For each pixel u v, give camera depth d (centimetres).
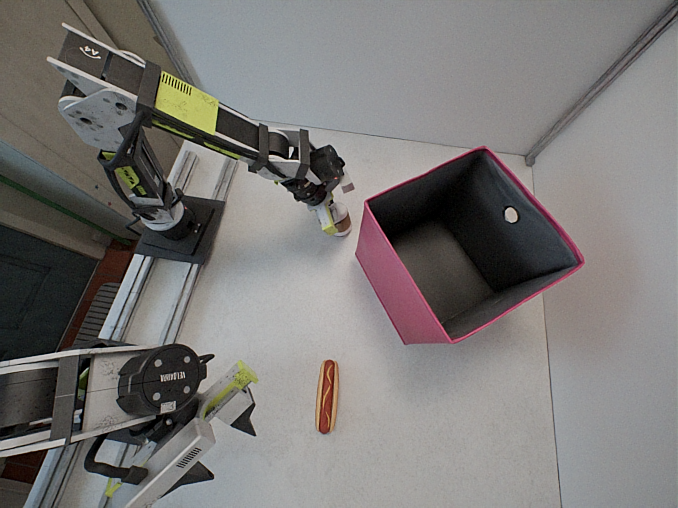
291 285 71.7
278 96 80.2
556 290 66.8
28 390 22.3
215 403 34.4
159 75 35.9
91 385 24.1
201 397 34.7
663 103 48.7
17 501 110.5
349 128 87.2
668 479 39.9
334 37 62.5
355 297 70.7
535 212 49.6
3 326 122.1
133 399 23.9
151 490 24.8
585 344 56.7
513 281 61.4
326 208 59.8
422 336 50.5
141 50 115.8
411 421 61.4
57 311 143.2
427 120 79.5
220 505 56.2
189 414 32.0
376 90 73.2
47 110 93.8
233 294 70.8
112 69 33.1
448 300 69.3
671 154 46.2
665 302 43.7
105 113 34.9
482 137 82.0
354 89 74.0
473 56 61.5
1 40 79.9
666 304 43.5
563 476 57.0
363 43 62.7
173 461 25.2
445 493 57.0
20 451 20.6
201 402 34.0
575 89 64.5
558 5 50.9
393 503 56.4
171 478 25.6
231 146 39.9
